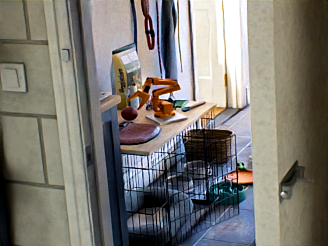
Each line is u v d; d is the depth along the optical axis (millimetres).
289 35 1151
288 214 1204
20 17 2274
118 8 4385
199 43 6276
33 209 2468
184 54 5238
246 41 6320
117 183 3549
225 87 6293
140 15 4629
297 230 1262
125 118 4007
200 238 4064
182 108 4127
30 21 2263
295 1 1171
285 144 1166
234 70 6229
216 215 4325
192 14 5269
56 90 2273
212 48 6222
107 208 2462
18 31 2292
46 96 2318
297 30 1193
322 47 1357
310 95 1296
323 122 1399
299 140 1244
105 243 2441
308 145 1302
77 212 2377
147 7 4542
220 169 4993
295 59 1192
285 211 1186
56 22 2209
